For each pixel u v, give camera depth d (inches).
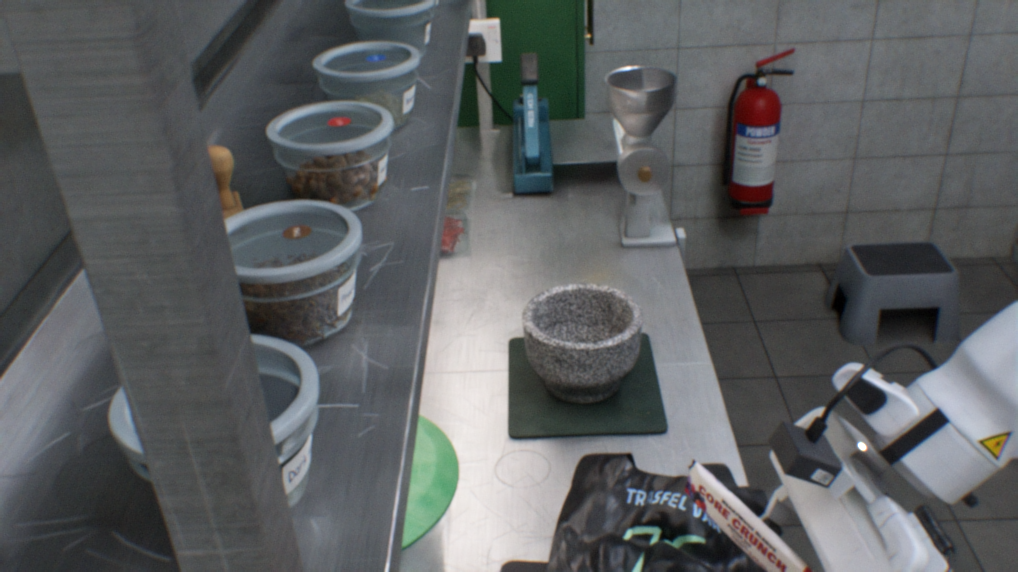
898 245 121.26
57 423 26.12
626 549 44.86
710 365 57.20
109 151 9.23
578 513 46.59
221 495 11.53
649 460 50.45
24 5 8.51
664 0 116.38
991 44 119.00
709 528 44.46
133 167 9.32
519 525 46.96
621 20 117.66
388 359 27.91
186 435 11.05
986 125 124.51
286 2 57.71
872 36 118.55
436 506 39.27
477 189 79.02
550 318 56.41
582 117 91.77
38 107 9.00
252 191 38.02
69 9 8.53
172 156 9.35
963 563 88.87
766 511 33.58
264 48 52.49
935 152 126.49
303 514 22.74
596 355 51.25
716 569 43.72
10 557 22.02
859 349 117.72
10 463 24.81
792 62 120.29
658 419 52.86
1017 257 132.65
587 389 52.98
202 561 12.12
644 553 44.35
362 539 21.98
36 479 24.24
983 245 133.66
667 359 57.91
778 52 119.64
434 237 34.09
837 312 124.77
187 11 9.92
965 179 128.48
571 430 52.42
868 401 29.94
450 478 40.66
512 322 62.11
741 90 122.21
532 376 56.72
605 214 74.20
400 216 35.58
